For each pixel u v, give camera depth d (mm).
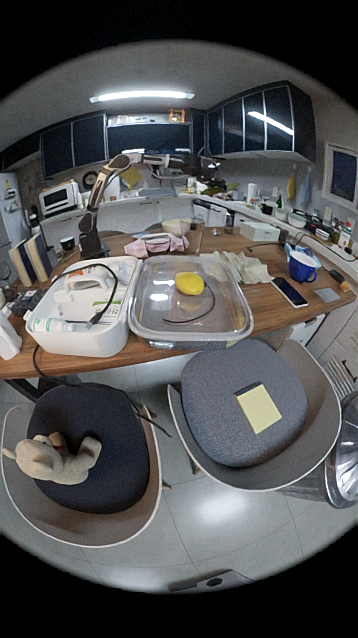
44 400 455
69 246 752
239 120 897
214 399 487
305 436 334
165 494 552
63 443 335
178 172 2023
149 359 348
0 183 945
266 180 1391
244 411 442
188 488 576
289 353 566
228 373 550
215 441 392
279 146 743
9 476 166
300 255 528
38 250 486
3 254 1577
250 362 576
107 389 470
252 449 360
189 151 1717
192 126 1410
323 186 777
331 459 227
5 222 1332
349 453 192
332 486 153
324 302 445
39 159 1285
